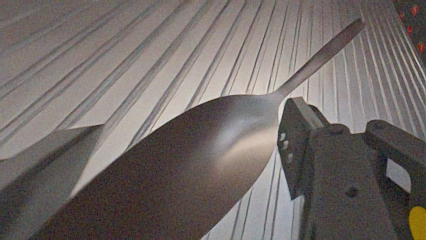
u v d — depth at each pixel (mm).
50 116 172
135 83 217
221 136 69
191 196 53
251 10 386
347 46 453
